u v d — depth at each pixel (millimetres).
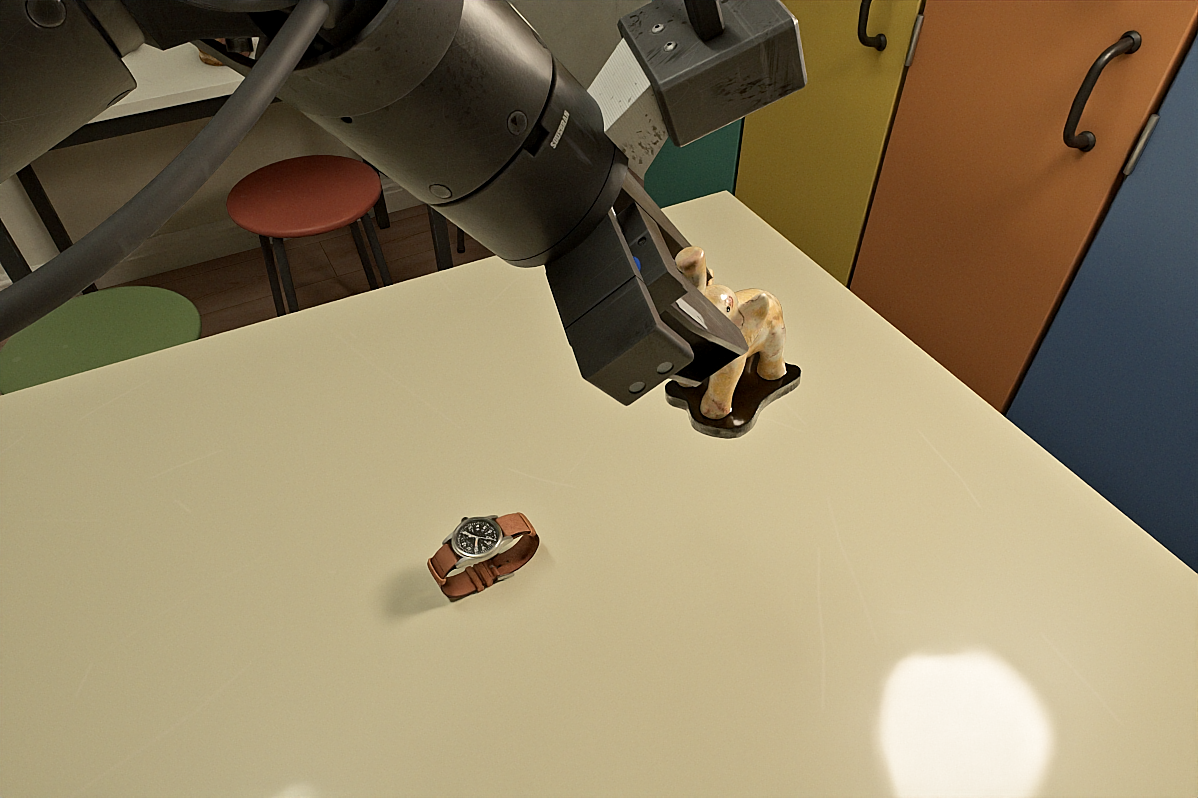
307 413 767
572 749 540
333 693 568
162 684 573
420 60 187
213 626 605
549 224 236
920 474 712
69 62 154
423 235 2385
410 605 618
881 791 520
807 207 1260
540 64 216
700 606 617
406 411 768
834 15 1078
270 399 780
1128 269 837
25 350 1320
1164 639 597
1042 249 919
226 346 837
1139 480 908
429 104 198
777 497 693
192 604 619
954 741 543
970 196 982
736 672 579
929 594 625
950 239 1031
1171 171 768
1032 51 851
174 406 774
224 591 627
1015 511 682
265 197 1668
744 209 1028
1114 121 800
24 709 560
